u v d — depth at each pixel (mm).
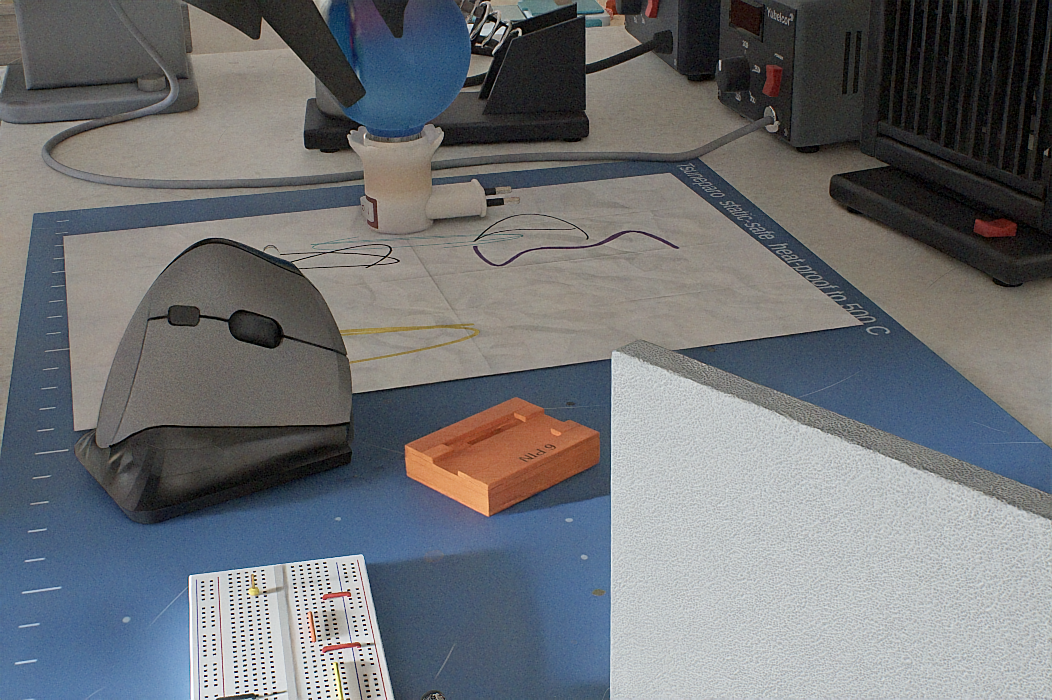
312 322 588
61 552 526
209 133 1005
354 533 534
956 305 718
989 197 760
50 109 1028
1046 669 289
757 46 954
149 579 509
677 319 700
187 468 549
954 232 757
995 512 287
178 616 489
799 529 325
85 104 1032
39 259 789
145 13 1053
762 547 335
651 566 363
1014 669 295
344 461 575
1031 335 685
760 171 911
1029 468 569
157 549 527
